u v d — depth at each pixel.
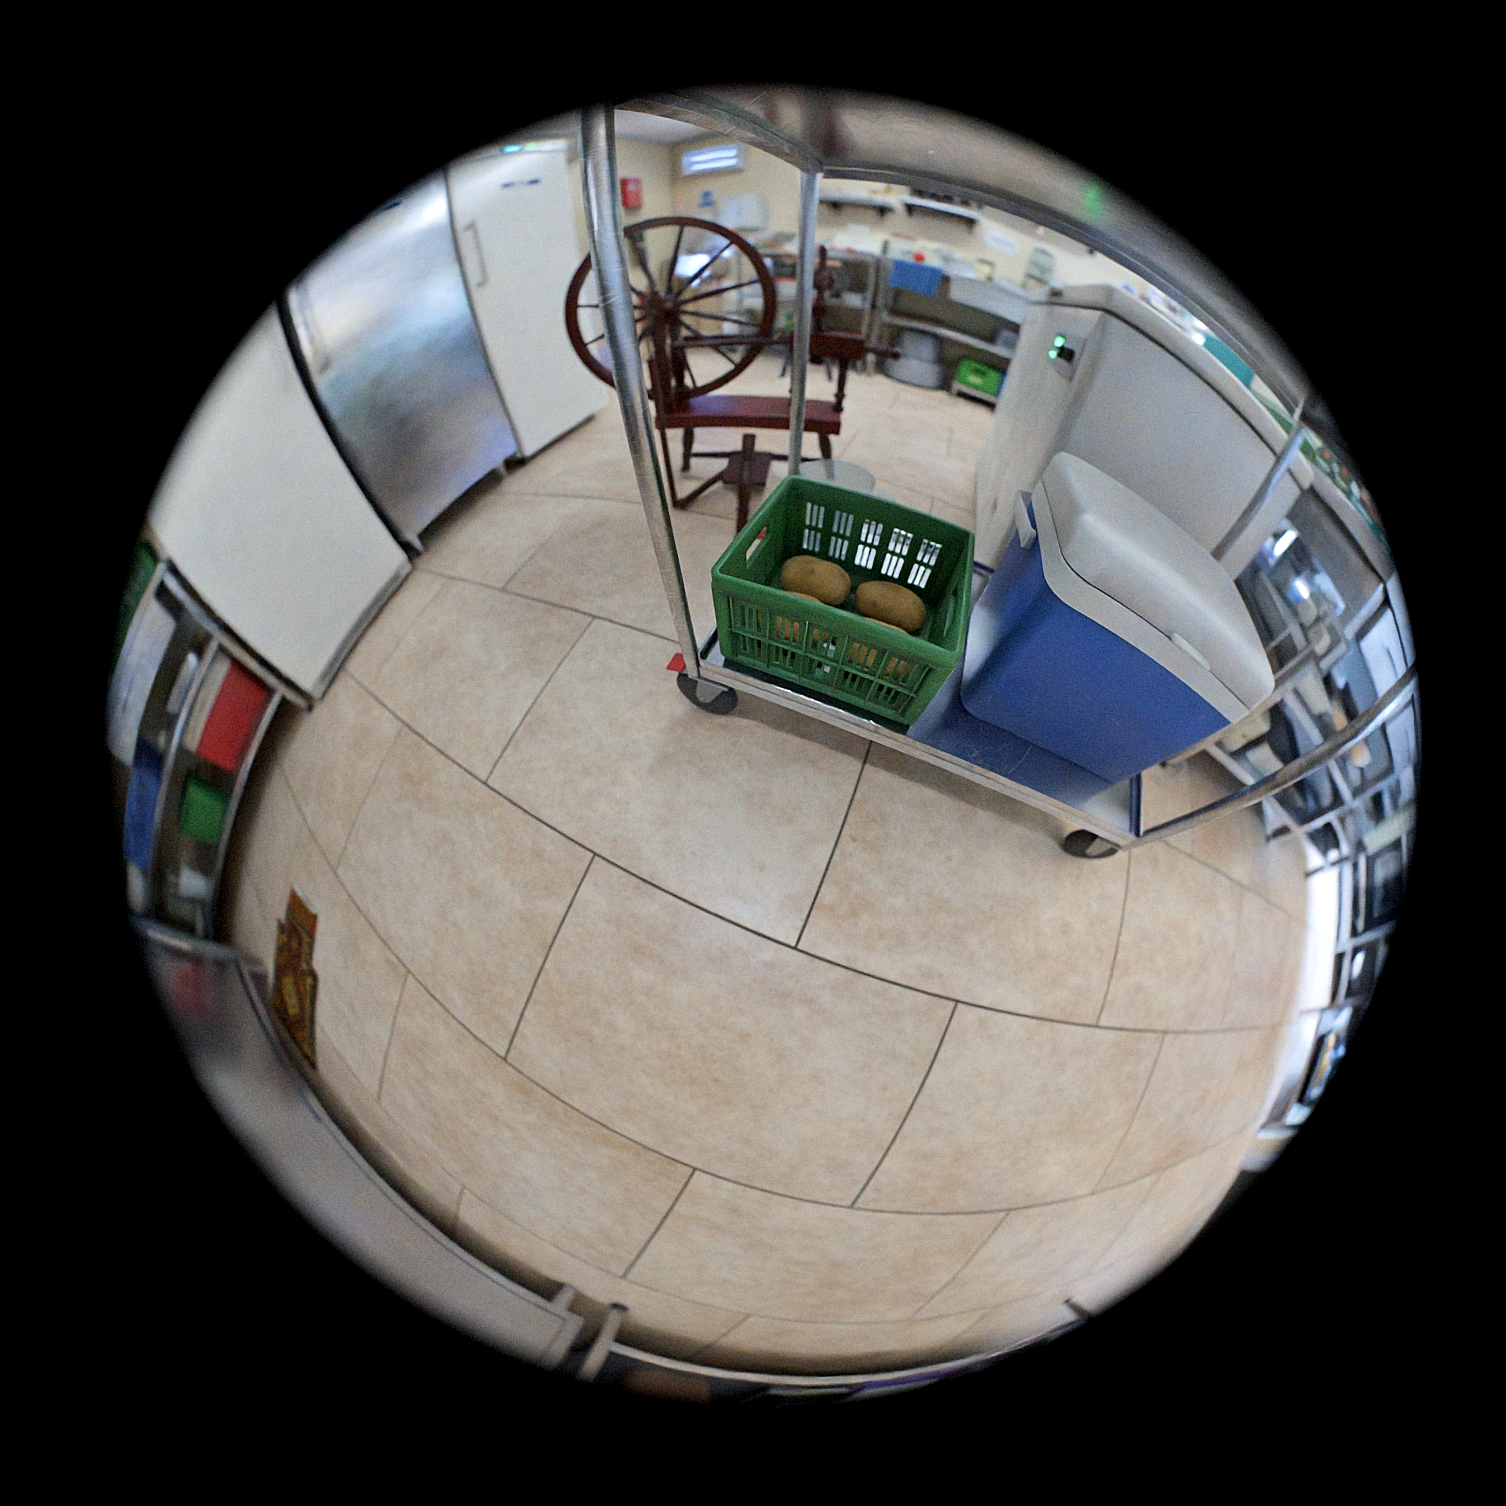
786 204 0.892
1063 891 0.610
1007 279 0.953
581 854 0.650
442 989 0.521
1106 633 0.302
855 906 0.619
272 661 0.539
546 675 0.807
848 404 1.495
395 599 0.968
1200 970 0.478
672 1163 0.418
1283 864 0.532
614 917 0.607
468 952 0.560
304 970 0.445
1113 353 0.225
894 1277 0.249
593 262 0.111
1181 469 0.301
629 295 0.146
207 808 0.348
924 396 1.676
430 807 0.674
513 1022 0.514
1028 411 0.576
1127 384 0.255
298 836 0.611
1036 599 0.341
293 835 0.609
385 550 0.837
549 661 0.822
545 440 1.250
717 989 0.563
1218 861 0.591
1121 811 0.472
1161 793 0.684
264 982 0.378
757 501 1.065
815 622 0.419
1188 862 0.603
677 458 1.204
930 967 0.571
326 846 0.612
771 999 0.557
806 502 0.547
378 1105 0.350
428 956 0.545
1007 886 0.622
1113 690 0.354
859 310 1.648
